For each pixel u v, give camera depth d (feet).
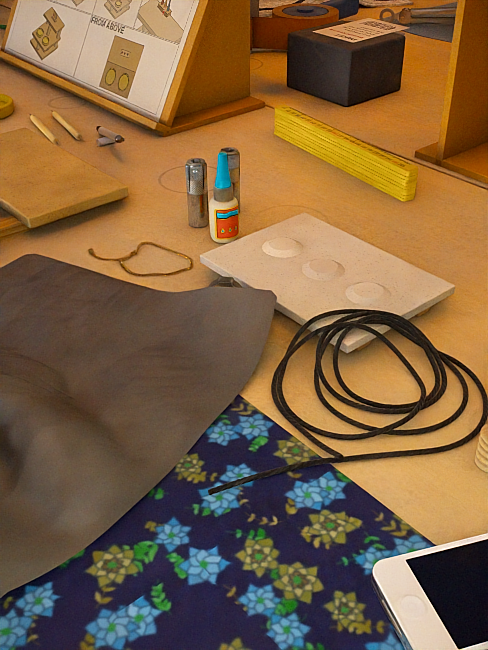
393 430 1.666
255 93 3.558
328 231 2.304
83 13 3.533
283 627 1.288
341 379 1.795
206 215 2.457
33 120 3.237
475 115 2.849
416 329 1.901
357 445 1.647
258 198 2.645
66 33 3.617
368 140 3.072
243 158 2.933
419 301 1.986
